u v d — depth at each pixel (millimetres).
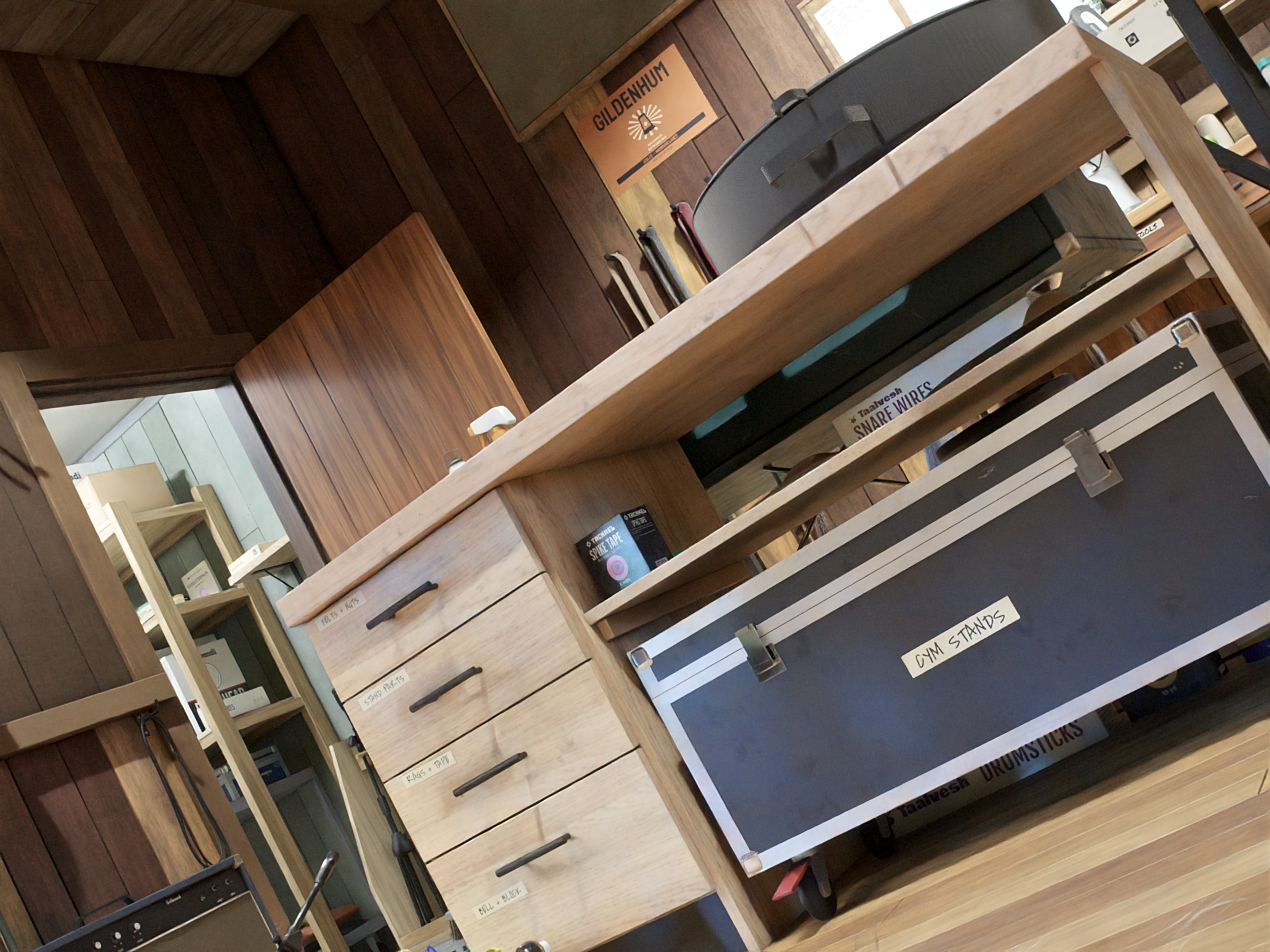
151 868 3912
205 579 6318
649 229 5177
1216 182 2008
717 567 2433
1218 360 1681
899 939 1703
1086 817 1773
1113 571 1772
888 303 2463
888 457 2185
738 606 2020
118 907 3779
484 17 5384
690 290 5193
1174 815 1548
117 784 3962
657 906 2133
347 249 5884
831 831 1995
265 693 6177
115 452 6666
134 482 6180
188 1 5357
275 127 5981
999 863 1797
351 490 4958
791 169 1863
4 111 4893
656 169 5194
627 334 5352
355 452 4933
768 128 1874
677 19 5081
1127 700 2207
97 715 3966
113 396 4815
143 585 5871
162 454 6523
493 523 2182
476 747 2251
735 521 2028
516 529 2164
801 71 4893
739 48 4987
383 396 4855
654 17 5063
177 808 4022
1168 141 1807
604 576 2197
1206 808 1501
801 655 1984
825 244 1854
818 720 1985
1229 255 1706
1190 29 1531
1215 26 1936
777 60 4928
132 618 4257
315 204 5932
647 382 2064
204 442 6393
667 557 2192
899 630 1913
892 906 1901
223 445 6339
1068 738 2234
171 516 6144
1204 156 2060
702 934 2185
